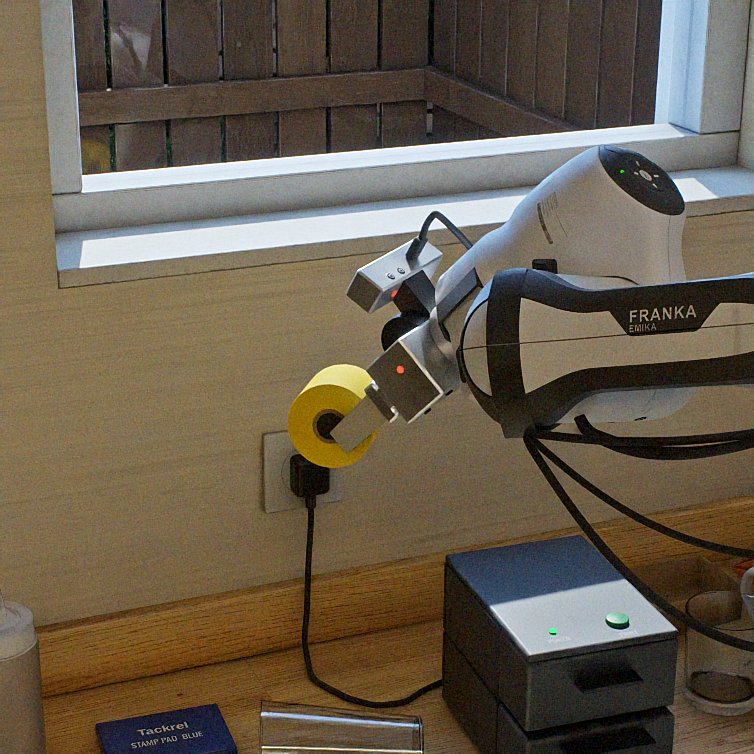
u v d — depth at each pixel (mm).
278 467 1637
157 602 1646
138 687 1628
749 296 939
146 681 1638
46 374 1523
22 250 1476
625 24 3026
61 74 1559
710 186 1789
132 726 1530
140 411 1571
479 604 1477
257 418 1621
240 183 1663
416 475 1714
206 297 1559
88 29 3496
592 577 1508
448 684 1579
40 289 1494
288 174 1681
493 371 1029
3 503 1549
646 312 977
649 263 1090
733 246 1772
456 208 1699
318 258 1589
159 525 1619
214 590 1666
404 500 1718
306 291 1597
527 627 1422
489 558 1541
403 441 1694
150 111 3571
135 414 1570
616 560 975
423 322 1220
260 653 1686
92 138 3576
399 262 1235
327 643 1709
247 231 1616
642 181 1097
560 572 1516
